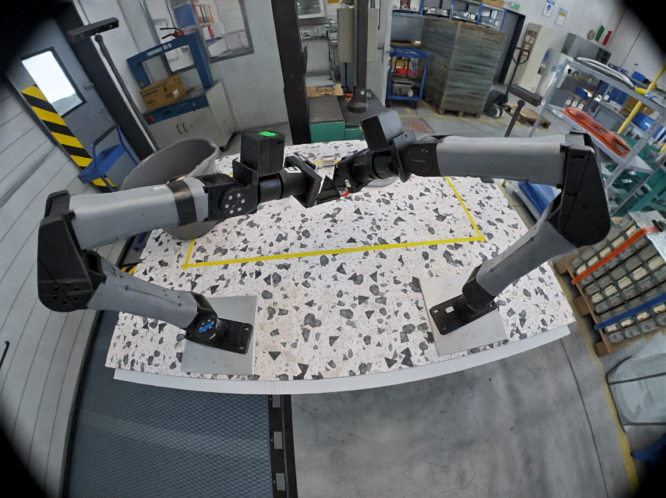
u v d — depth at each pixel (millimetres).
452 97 2723
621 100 3282
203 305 396
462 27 1880
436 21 2243
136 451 784
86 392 927
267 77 2240
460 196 757
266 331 508
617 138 856
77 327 1015
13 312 591
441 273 581
